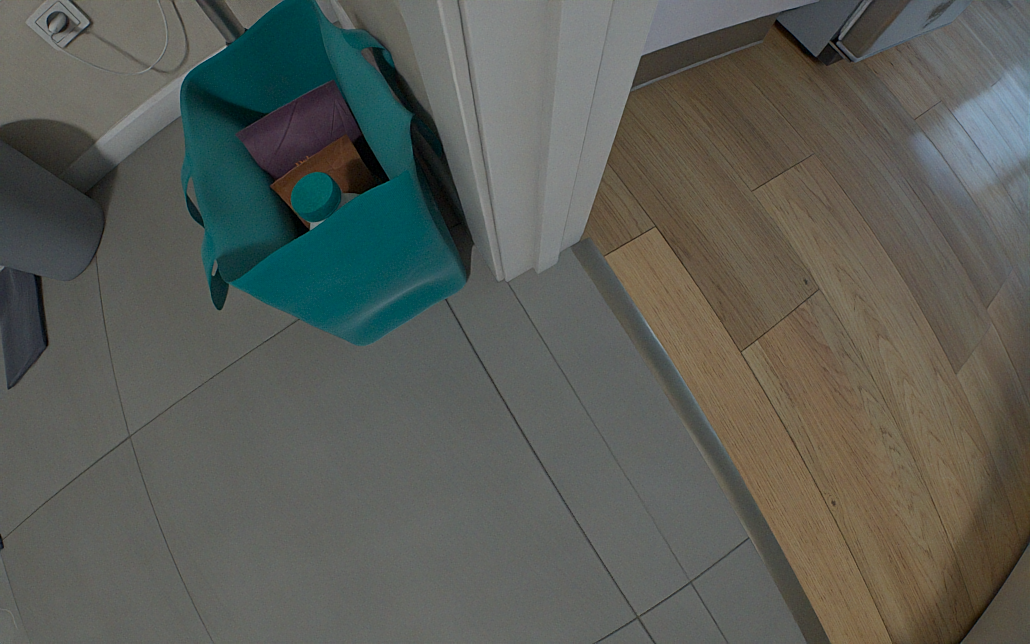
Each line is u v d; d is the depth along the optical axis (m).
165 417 0.488
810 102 0.610
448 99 0.217
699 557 0.447
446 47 0.162
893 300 0.523
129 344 0.514
